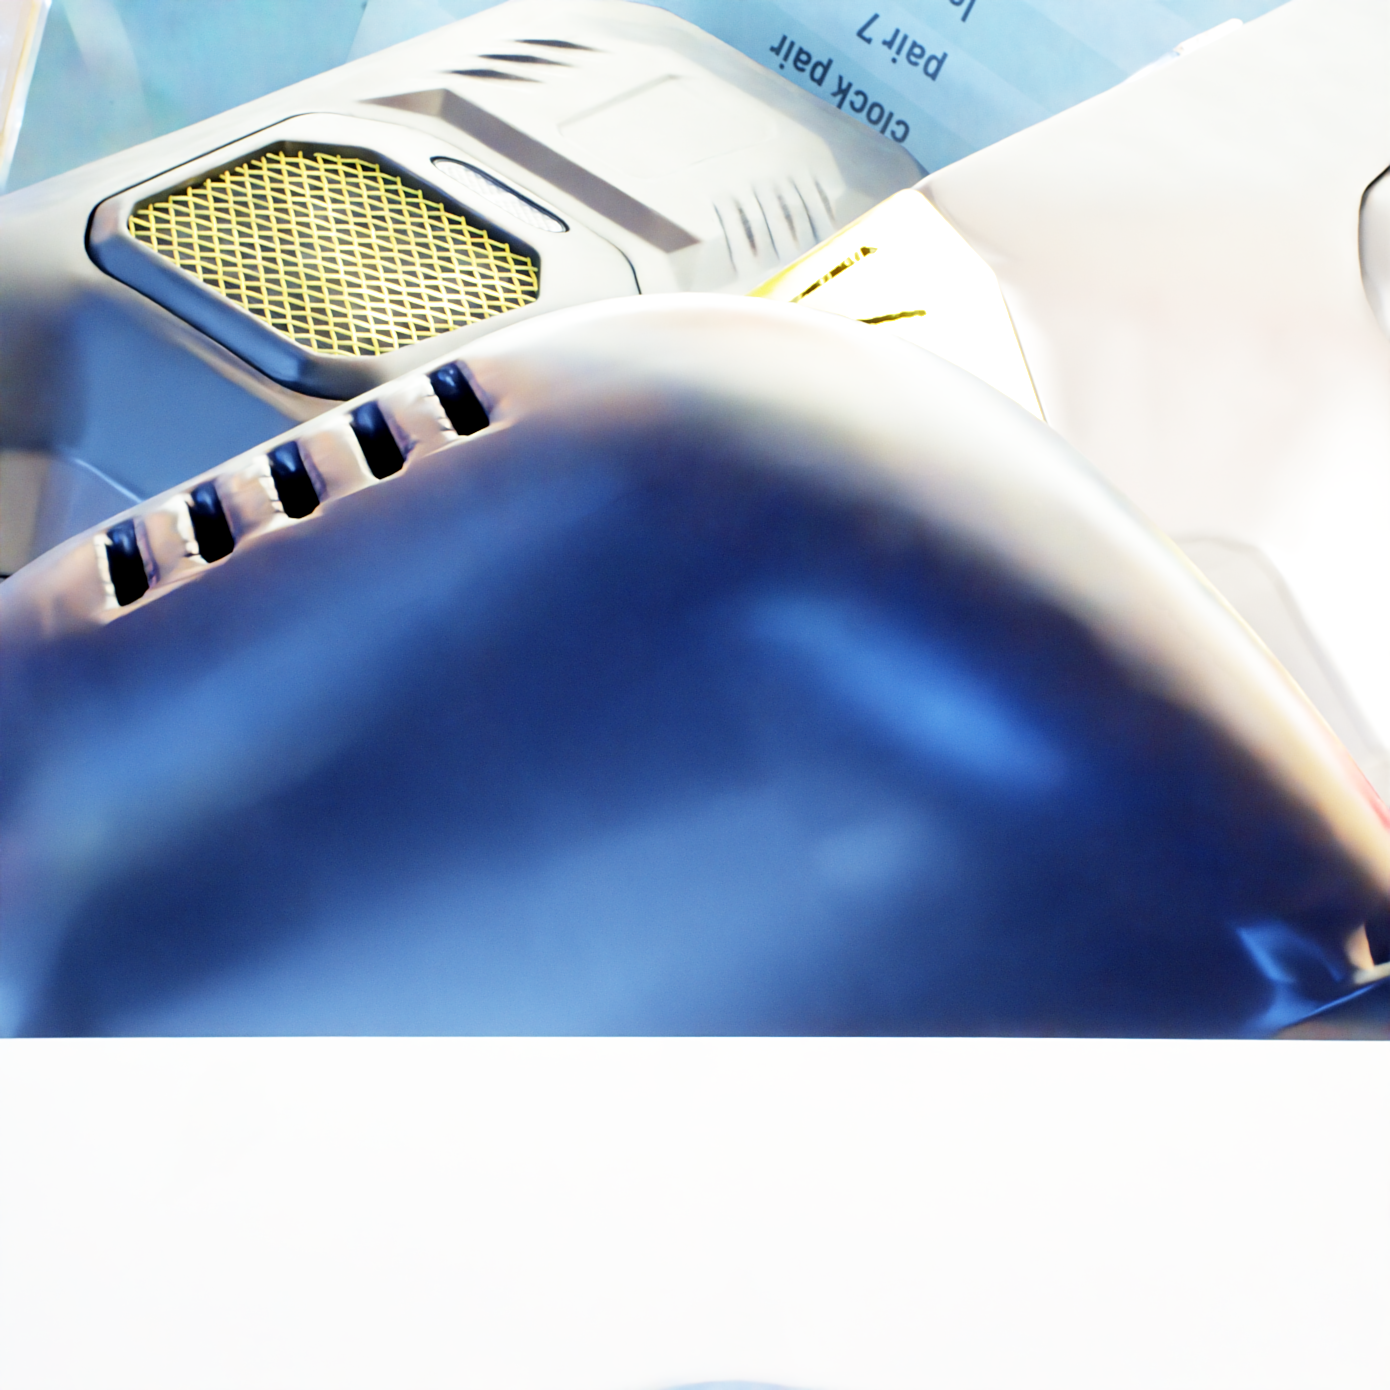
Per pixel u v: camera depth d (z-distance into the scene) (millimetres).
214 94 465
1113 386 217
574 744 113
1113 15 382
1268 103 243
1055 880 108
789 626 114
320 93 343
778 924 109
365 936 111
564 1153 55
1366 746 229
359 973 110
